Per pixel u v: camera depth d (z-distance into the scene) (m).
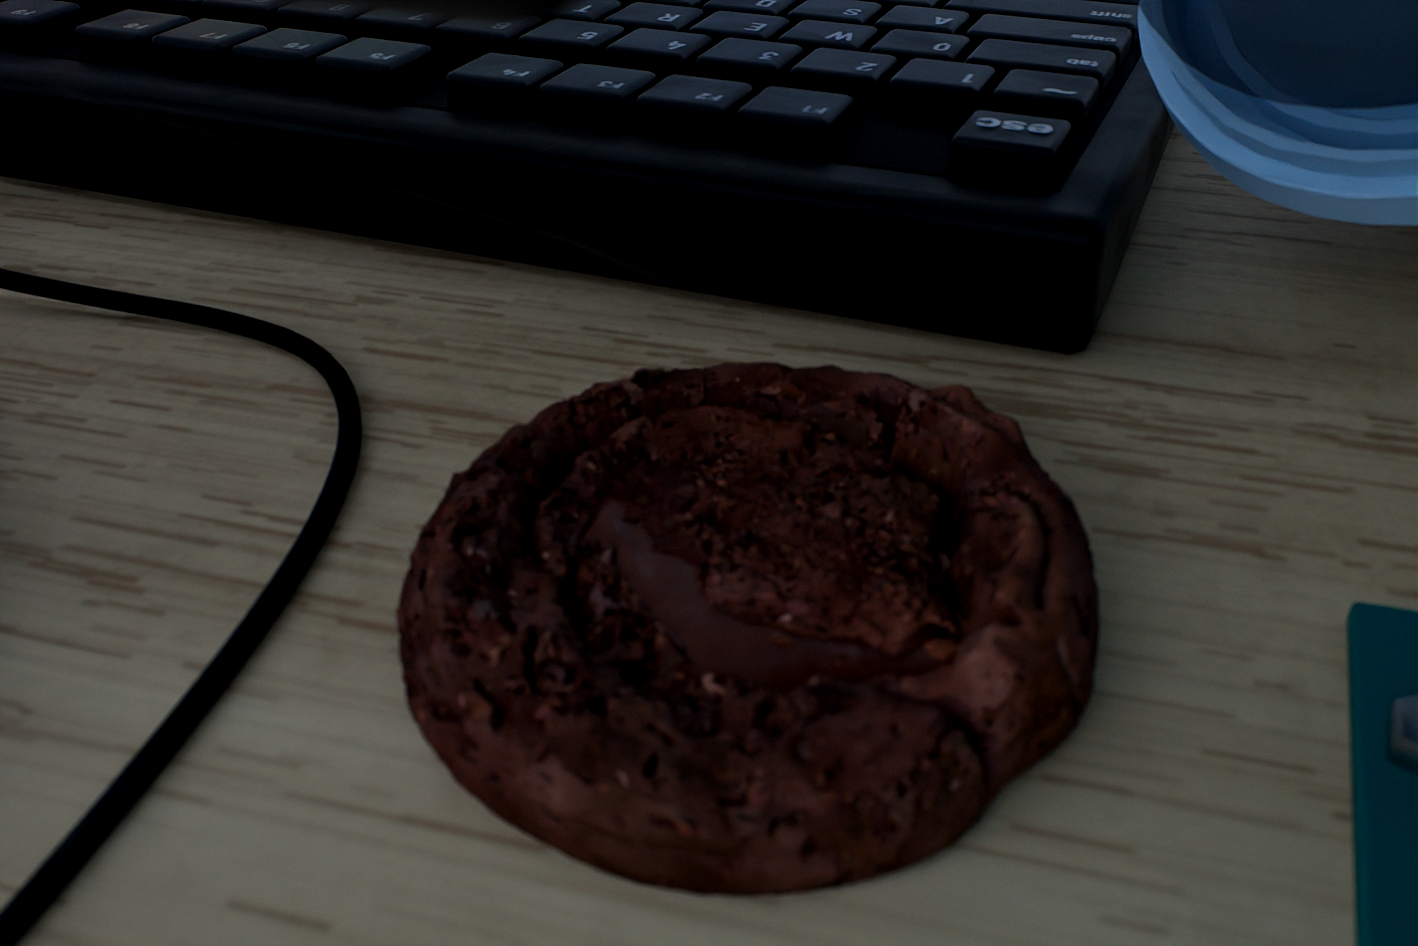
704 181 0.254
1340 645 0.192
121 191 0.306
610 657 0.181
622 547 0.195
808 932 0.160
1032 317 0.245
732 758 0.162
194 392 0.249
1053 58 0.288
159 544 0.217
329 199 0.286
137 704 0.191
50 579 0.211
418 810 0.175
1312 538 0.210
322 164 0.282
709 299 0.269
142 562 0.214
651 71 0.293
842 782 0.158
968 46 0.300
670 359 0.253
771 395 0.220
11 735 0.187
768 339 0.257
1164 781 0.175
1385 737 0.174
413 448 0.234
